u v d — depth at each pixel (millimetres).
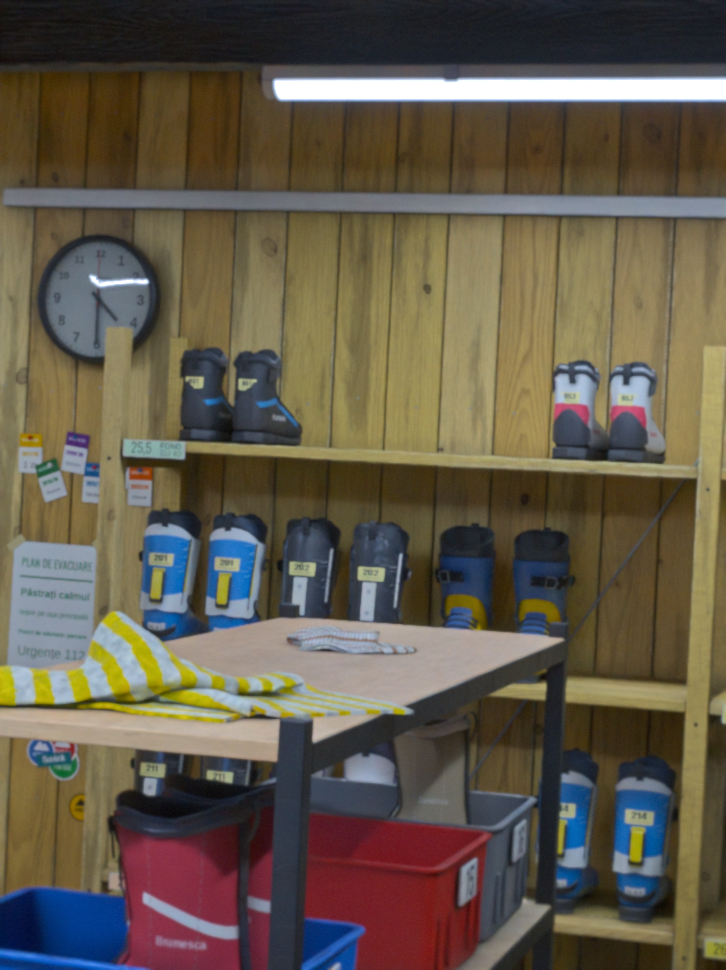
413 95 3618
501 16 3560
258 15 3682
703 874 4229
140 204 4616
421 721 2185
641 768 3998
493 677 2502
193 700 1975
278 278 4549
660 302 4318
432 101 4451
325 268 4519
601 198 4329
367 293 4493
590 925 3953
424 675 2385
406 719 2126
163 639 4269
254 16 3684
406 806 2872
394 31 3613
